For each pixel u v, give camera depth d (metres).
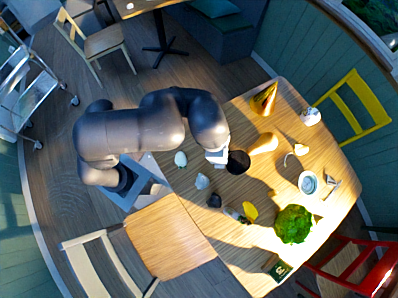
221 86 1.540
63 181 1.164
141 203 1.172
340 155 0.597
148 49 1.619
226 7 1.176
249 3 1.151
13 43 1.182
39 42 1.742
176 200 0.786
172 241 0.725
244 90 1.545
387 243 0.485
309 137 0.608
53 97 1.407
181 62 1.606
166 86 1.502
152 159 1.278
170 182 0.524
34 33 1.843
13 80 0.666
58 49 1.659
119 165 0.608
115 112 0.233
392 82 0.591
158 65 1.579
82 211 1.112
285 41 1.191
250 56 1.705
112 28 1.156
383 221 0.985
